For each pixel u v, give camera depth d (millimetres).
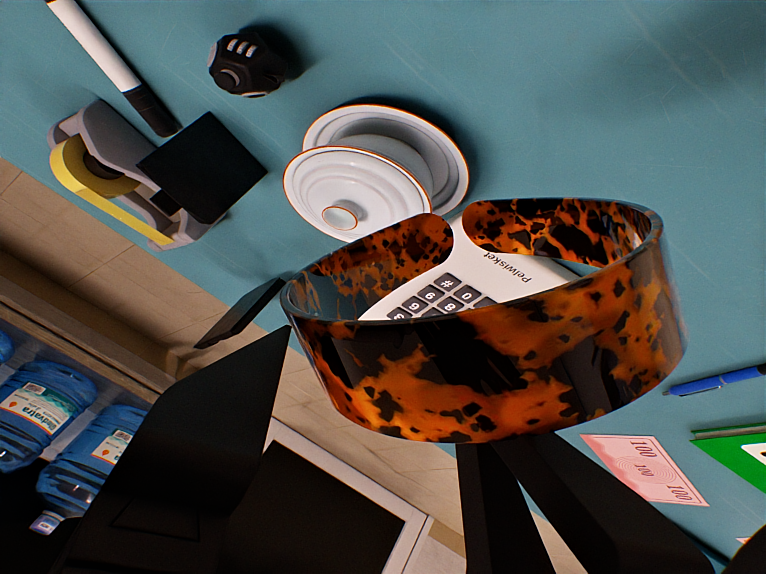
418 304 595
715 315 556
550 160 489
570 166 487
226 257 721
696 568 133
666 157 458
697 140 442
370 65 477
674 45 401
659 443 726
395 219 482
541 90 449
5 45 582
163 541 106
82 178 584
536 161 493
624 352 165
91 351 2714
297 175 489
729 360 592
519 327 154
